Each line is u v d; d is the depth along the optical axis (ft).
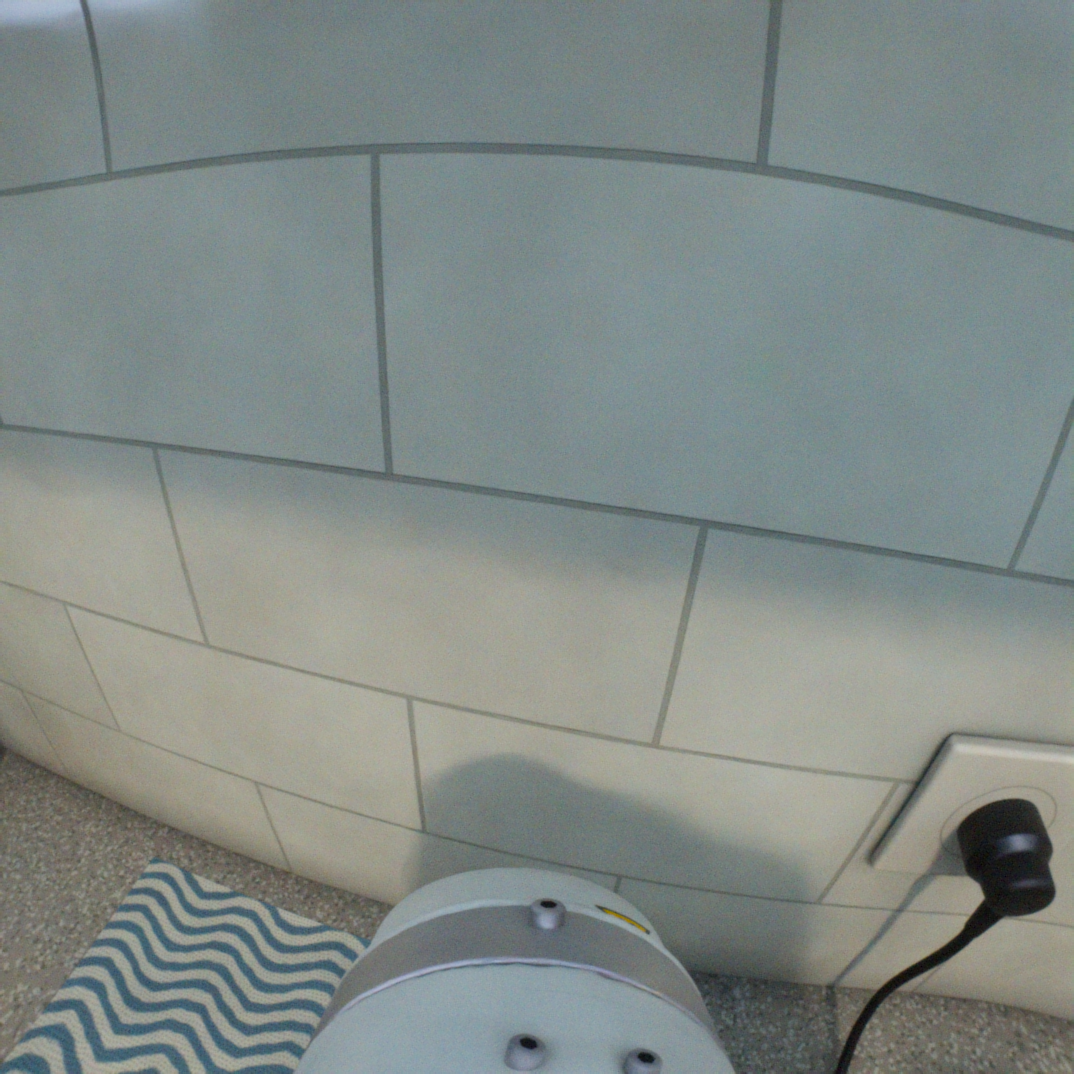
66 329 0.691
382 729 0.909
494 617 0.752
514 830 0.964
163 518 0.806
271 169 0.545
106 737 1.180
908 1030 0.965
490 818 0.962
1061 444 0.496
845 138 0.429
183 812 1.252
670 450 0.601
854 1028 0.906
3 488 0.875
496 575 0.721
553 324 0.567
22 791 1.327
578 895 0.464
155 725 1.087
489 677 0.803
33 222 0.624
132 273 0.632
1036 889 0.590
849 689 0.688
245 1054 0.919
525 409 0.614
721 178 0.471
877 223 0.456
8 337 0.720
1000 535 0.555
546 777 0.879
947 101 0.392
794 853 0.855
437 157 0.512
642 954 0.324
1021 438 0.505
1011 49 0.363
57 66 0.523
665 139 0.466
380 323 0.603
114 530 0.846
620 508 0.644
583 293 0.547
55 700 1.172
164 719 1.066
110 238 0.616
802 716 0.723
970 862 0.670
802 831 0.826
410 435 0.657
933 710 0.676
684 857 0.909
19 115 0.559
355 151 0.523
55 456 0.805
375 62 0.478
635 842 0.914
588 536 0.668
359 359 0.627
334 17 0.461
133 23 0.489
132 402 0.722
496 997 0.252
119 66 0.513
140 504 0.805
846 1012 1.007
